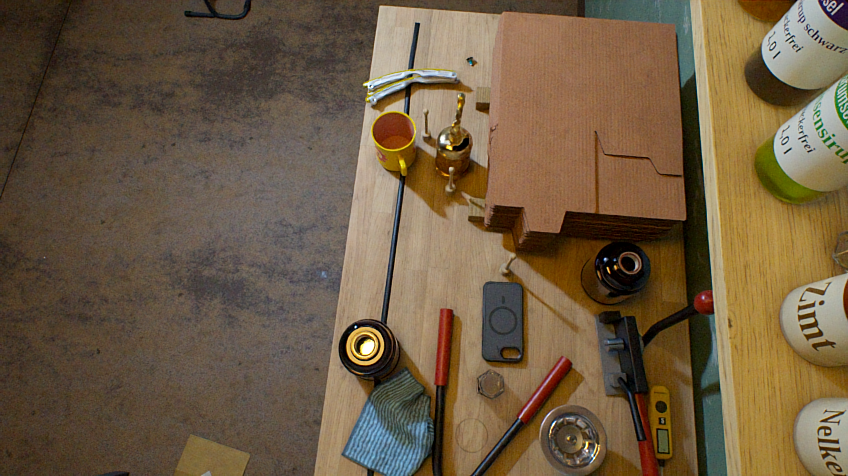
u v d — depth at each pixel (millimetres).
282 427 1760
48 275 1913
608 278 922
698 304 734
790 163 506
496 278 1037
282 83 2164
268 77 2172
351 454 935
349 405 963
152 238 1958
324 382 1805
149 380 1804
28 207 1992
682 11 1219
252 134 2092
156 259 1934
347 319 1011
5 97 2135
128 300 1887
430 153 1119
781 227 543
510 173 928
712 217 558
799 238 539
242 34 2235
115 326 1859
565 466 874
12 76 2166
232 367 1819
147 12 2267
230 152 2067
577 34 1018
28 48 2207
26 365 1816
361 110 2128
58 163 2048
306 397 1790
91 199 2004
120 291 1897
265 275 1918
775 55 540
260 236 1963
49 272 1916
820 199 552
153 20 2254
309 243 1956
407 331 1005
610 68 995
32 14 2260
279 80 2168
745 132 576
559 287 1033
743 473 471
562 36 1016
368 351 905
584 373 983
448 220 1074
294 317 1872
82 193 2011
